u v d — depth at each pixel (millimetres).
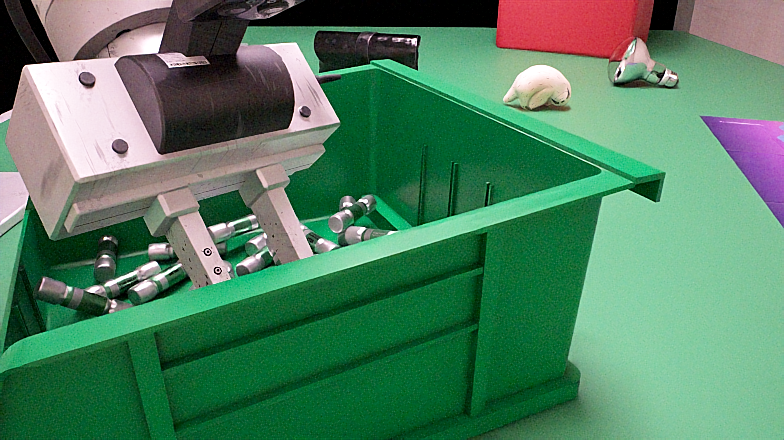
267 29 1527
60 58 270
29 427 190
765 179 594
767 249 460
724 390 316
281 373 226
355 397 248
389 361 242
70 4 256
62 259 416
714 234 483
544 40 1222
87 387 193
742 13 1608
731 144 696
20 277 324
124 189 242
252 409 222
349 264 206
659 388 317
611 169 260
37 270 374
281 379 227
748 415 299
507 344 276
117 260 428
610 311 383
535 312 275
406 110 428
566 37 1198
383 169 481
